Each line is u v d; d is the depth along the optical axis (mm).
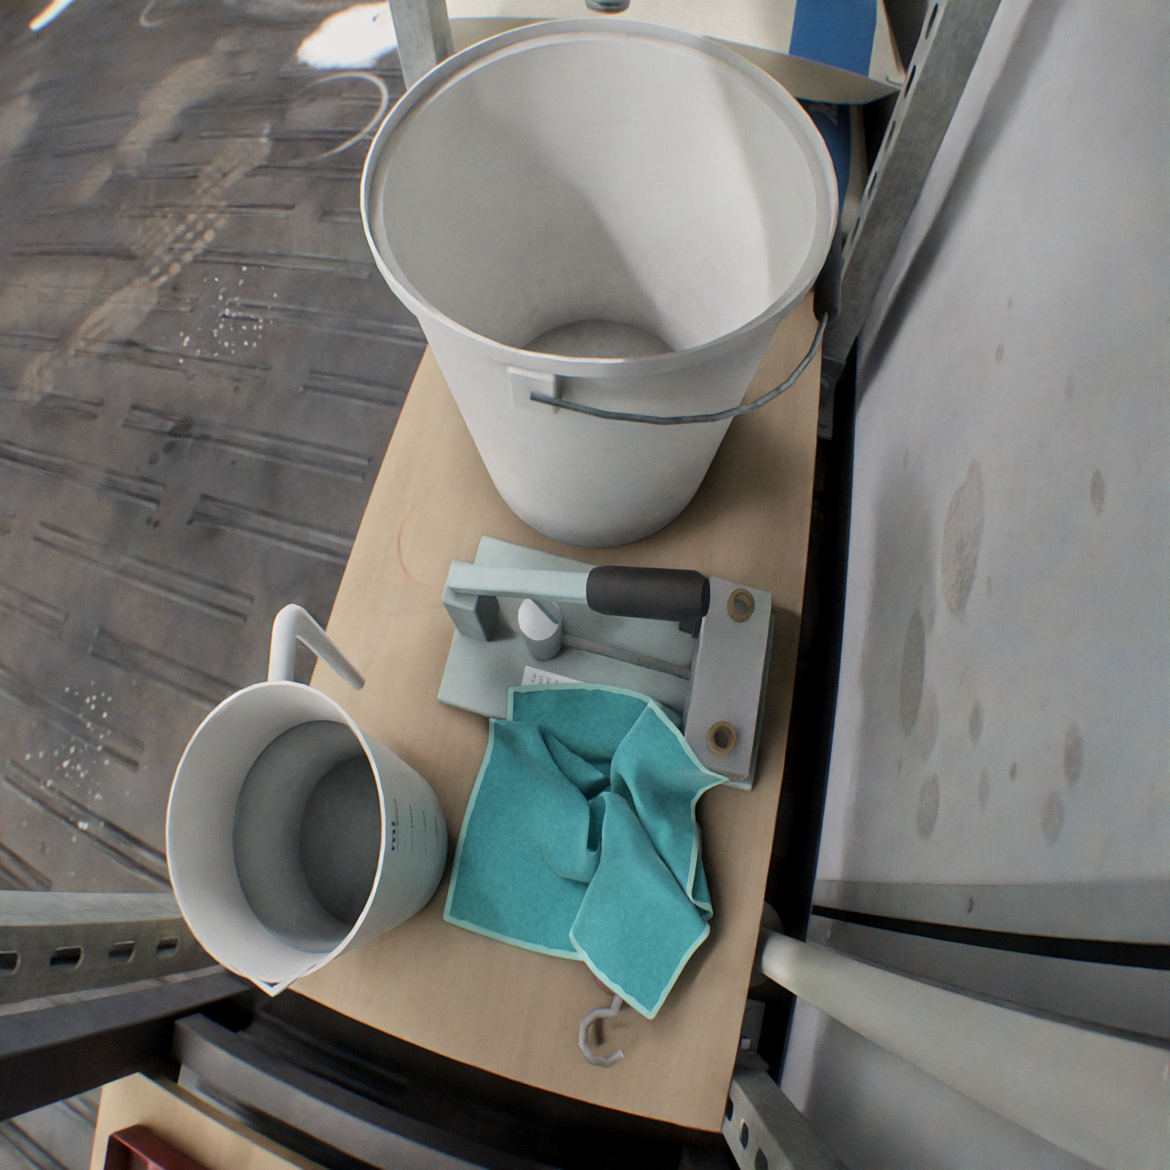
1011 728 299
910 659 452
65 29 1243
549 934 464
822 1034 446
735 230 472
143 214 908
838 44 490
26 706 635
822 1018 456
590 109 452
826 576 699
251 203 898
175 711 641
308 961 314
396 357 787
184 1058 412
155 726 635
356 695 521
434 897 472
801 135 370
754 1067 468
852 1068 380
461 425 602
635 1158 516
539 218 525
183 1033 418
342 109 974
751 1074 451
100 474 738
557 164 489
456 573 449
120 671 653
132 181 943
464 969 456
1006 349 361
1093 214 264
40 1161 467
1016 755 289
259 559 699
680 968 433
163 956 354
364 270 838
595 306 625
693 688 471
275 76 1027
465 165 439
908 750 425
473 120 419
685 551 564
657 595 367
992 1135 221
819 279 360
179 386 780
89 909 294
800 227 378
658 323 618
